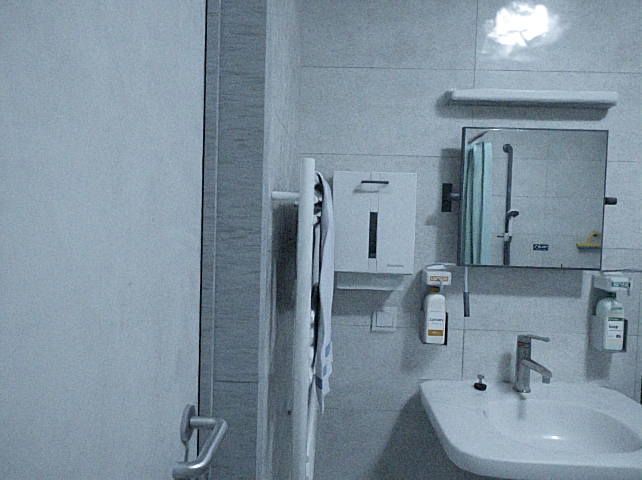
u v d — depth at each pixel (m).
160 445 0.616
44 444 0.365
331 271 1.254
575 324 1.613
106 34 0.442
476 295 1.619
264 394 0.964
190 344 0.733
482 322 1.622
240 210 0.779
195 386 0.767
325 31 1.600
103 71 0.438
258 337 0.787
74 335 0.403
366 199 1.490
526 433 1.443
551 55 1.581
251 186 0.777
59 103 0.371
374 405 1.643
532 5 1.577
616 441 1.318
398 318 1.630
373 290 1.628
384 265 1.496
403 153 1.608
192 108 0.707
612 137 1.586
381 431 1.646
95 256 0.434
